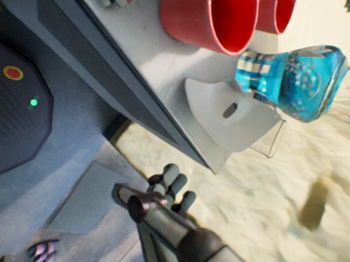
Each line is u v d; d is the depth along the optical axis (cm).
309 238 39.1
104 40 18.8
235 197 55.5
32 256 102.3
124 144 94.8
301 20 47.3
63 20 21.7
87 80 70.9
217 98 31.0
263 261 41.2
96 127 106.7
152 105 31.2
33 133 60.2
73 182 108.0
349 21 39.1
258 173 57.0
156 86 24.1
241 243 46.7
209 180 63.1
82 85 89.4
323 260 35.8
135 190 10.0
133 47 19.2
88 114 99.3
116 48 18.8
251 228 47.9
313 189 44.9
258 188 54.1
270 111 29.6
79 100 91.7
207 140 40.1
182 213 15.6
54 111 83.3
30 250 99.4
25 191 85.5
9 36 59.6
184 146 45.6
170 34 20.7
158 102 27.1
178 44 23.5
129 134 97.6
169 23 18.4
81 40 24.6
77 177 109.1
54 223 106.5
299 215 43.5
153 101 28.5
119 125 108.1
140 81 24.7
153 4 18.1
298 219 42.9
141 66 21.1
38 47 66.6
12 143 56.0
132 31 18.1
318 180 45.4
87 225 130.3
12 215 85.2
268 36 42.6
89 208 125.8
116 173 133.4
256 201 51.7
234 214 52.6
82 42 25.2
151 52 21.2
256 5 17.5
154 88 24.1
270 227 45.3
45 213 99.2
